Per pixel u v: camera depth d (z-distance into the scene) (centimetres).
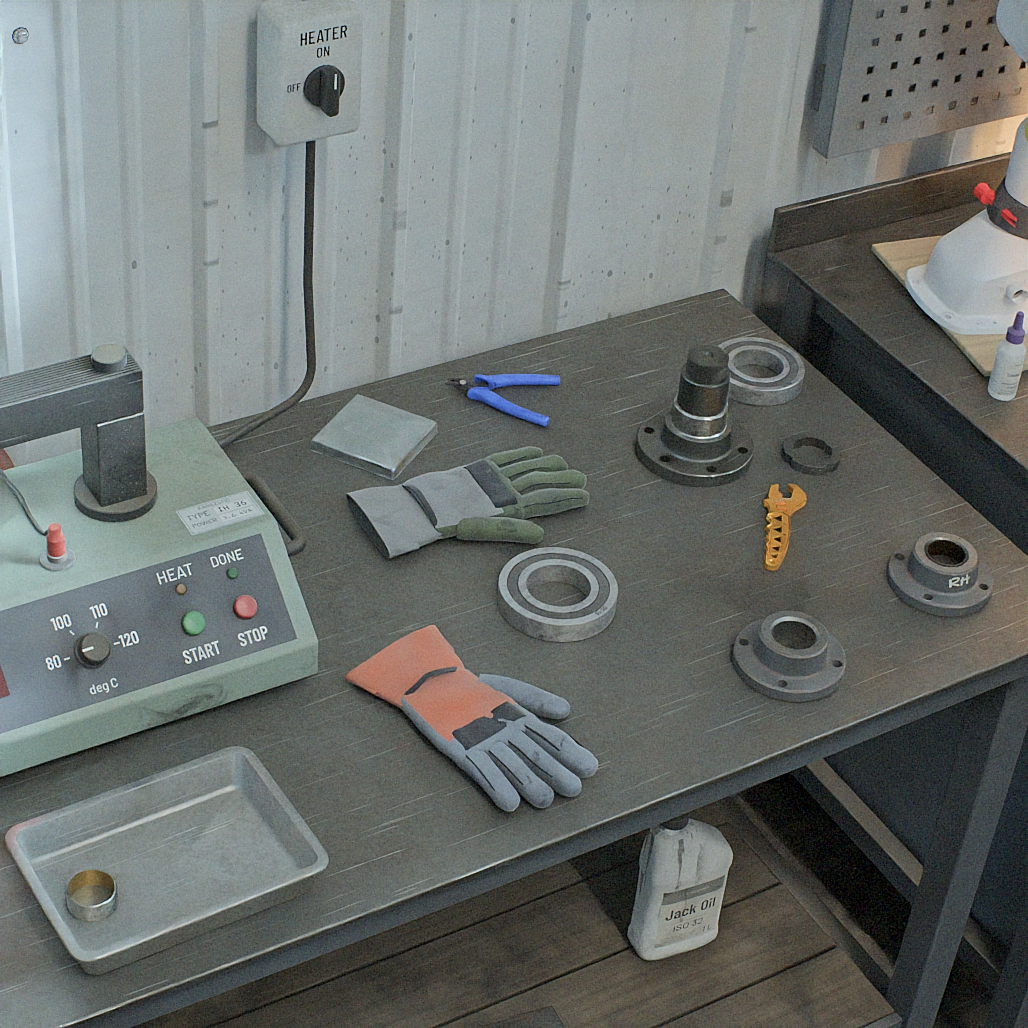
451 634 212.4
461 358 250.2
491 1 229.4
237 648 198.9
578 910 271.4
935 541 223.1
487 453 236.1
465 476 228.2
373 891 185.4
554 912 270.9
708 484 233.8
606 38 240.6
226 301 234.3
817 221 266.9
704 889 259.9
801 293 267.3
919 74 261.2
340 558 220.3
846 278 262.8
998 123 281.4
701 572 222.7
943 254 255.7
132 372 194.1
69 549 197.1
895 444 243.0
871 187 269.1
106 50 208.5
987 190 253.3
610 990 261.5
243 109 221.0
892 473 238.6
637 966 264.8
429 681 203.6
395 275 242.2
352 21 212.0
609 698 206.8
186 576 198.7
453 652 208.0
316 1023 254.3
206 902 182.5
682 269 268.3
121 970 176.4
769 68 256.2
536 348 252.9
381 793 194.7
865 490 235.8
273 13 209.9
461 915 269.4
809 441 241.1
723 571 223.0
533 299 258.1
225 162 223.7
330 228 235.5
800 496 232.6
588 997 260.4
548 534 225.8
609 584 216.5
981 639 217.3
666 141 254.2
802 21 254.0
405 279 245.9
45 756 192.1
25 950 177.2
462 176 240.9
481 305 254.3
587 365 250.9
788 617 211.8
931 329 255.1
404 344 251.5
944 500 235.4
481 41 231.8
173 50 212.5
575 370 249.9
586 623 211.9
